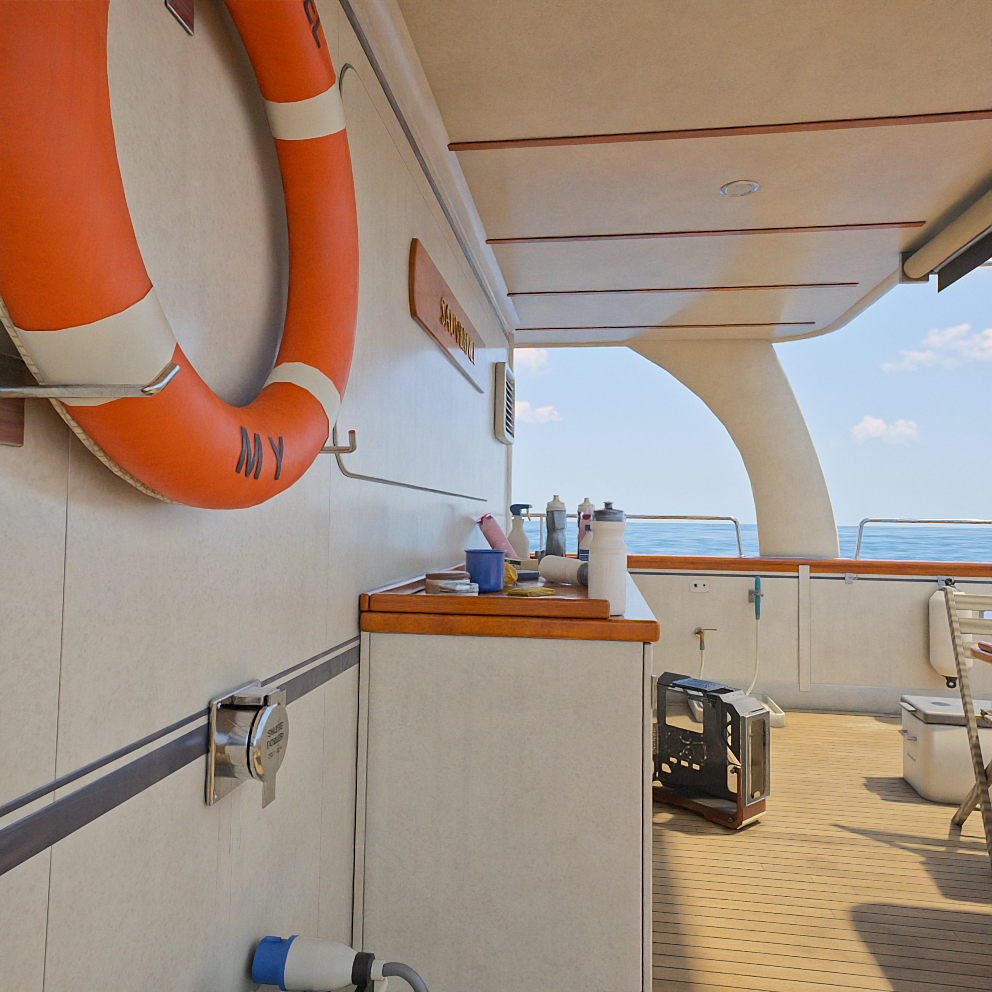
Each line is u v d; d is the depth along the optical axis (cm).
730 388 429.5
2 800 59.4
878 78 175.2
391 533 168.3
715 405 434.0
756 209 246.8
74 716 67.1
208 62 89.0
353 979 99.3
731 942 197.5
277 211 107.7
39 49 49.4
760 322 383.7
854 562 444.6
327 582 128.7
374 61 152.6
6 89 48.6
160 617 79.8
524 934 140.0
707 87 178.8
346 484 137.8
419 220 189.2
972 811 292.5
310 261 104.0
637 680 139.0
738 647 453.2
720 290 330.0
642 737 140.1
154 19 78.4
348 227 106.3
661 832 265.1
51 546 64.0
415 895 142.9
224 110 92.6
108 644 71.5
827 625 447.1
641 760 138.5
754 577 453.4
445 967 141.7
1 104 48.6
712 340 421.0
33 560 62.0
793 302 348.9
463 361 243.1
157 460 65.1
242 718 92.2
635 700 138.9
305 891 121.0
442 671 143.9
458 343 234.2
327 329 102.5
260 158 102.3
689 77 174.9
